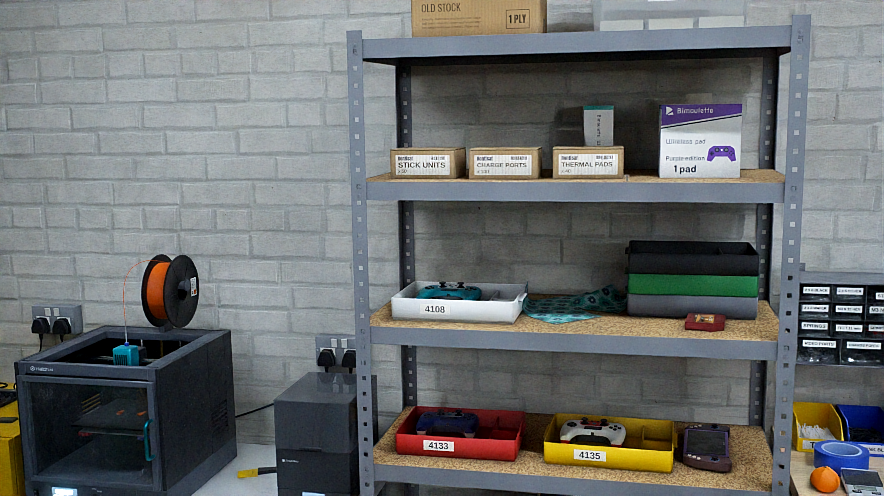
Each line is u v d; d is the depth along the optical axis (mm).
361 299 2631
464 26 2109
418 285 2418
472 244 2534
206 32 2607
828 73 2270
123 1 2649
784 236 1923
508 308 2146
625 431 2292
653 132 2383
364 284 2143
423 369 2621
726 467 2121
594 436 2289
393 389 2653
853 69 2257
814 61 2274
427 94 2496
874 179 2285
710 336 2017
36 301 2868
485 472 2153
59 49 2716
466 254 2542
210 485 2473
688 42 1908
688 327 2071
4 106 2787
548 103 2430
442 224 2543
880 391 2360
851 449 2161
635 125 2391
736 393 2440
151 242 2748
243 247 2686
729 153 2062
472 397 2604
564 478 2113
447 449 2236
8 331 2905
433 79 2486
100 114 2718
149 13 2636
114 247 2777
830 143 2295
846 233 2318
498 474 2147
